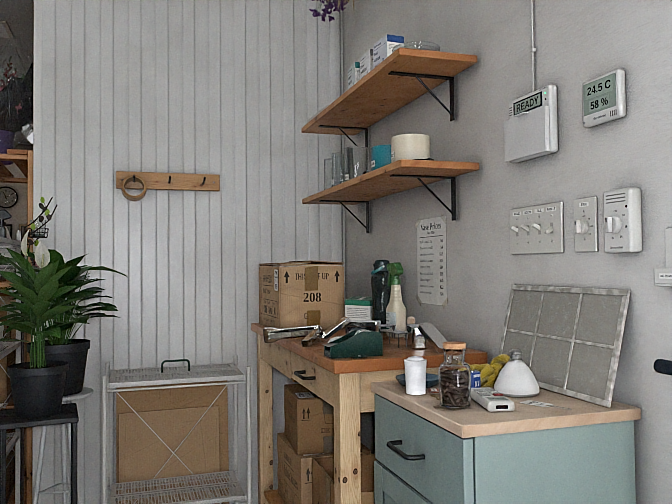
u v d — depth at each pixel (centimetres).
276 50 283.9
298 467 227.5
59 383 191.2
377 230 251.9
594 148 133.7
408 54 169.9
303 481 224.9
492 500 111.4
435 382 142.7
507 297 164.7
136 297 261.8
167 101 268.0
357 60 273.9
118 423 257.2
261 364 261.4
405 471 133.5
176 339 266.8
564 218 143.0
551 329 143.0
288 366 214.5
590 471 117.9
